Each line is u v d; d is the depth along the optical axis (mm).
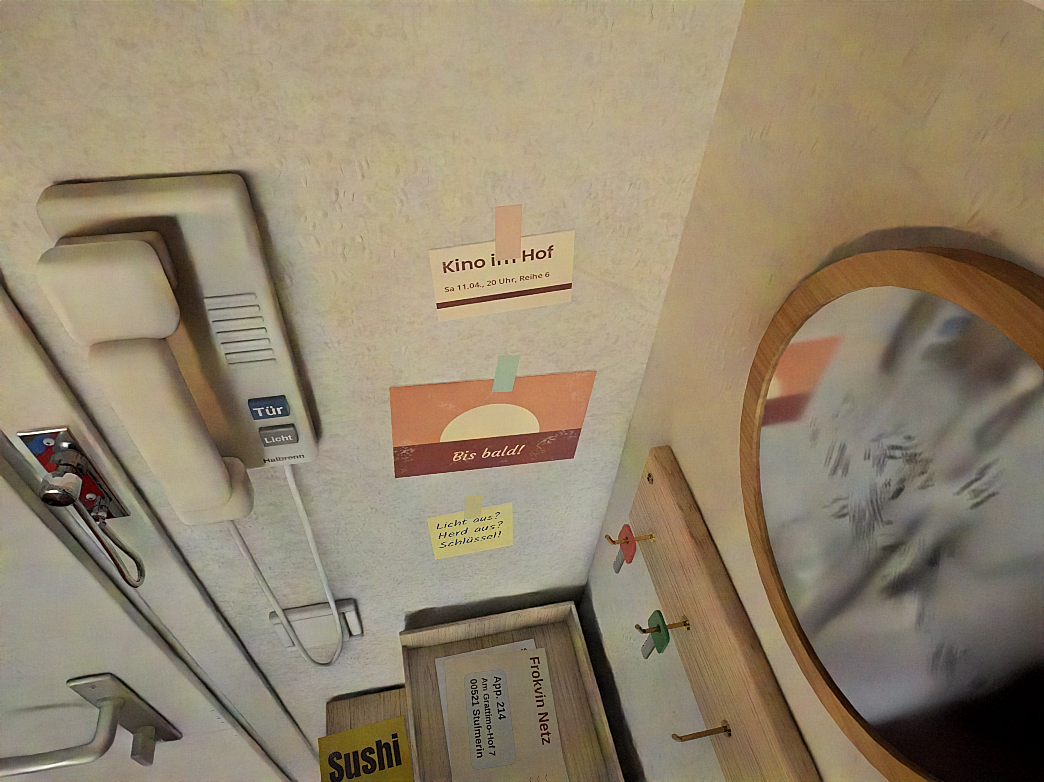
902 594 232
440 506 564
